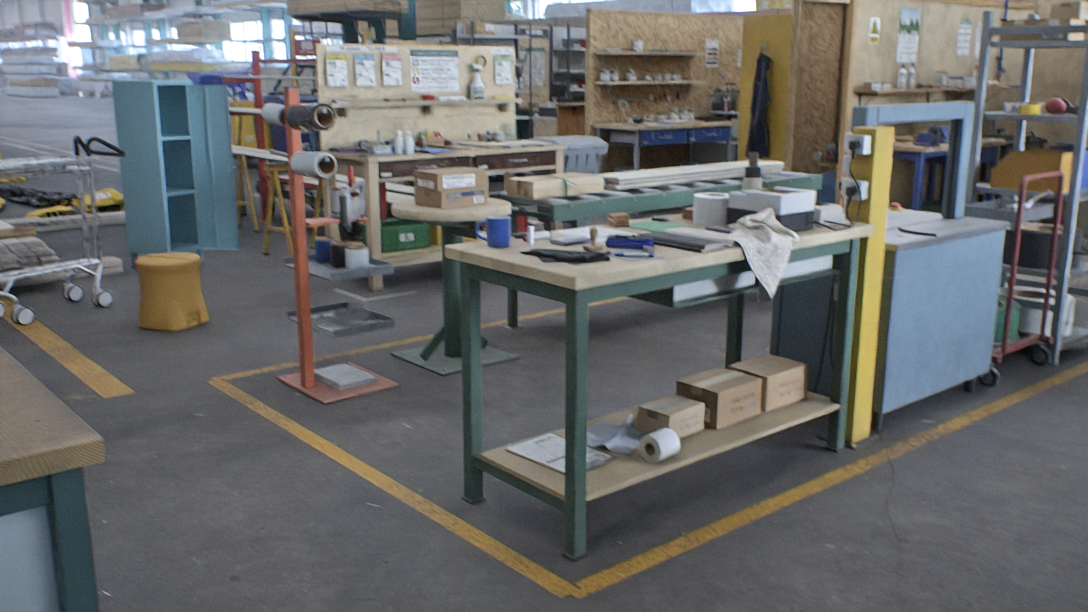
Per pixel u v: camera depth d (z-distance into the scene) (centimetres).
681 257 306.6
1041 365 502.9
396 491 353.7
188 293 568.5
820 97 857.3
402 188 884.8
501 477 328.2
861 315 385.1
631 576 295.0
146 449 392.3
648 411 350.5
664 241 326.5
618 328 574.6
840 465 377.5
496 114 775.8
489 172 706.8
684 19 1084.2
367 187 648.9
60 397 453.4
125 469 372.8
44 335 557.8
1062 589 288.1
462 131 758.1
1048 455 387.5
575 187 535.6
